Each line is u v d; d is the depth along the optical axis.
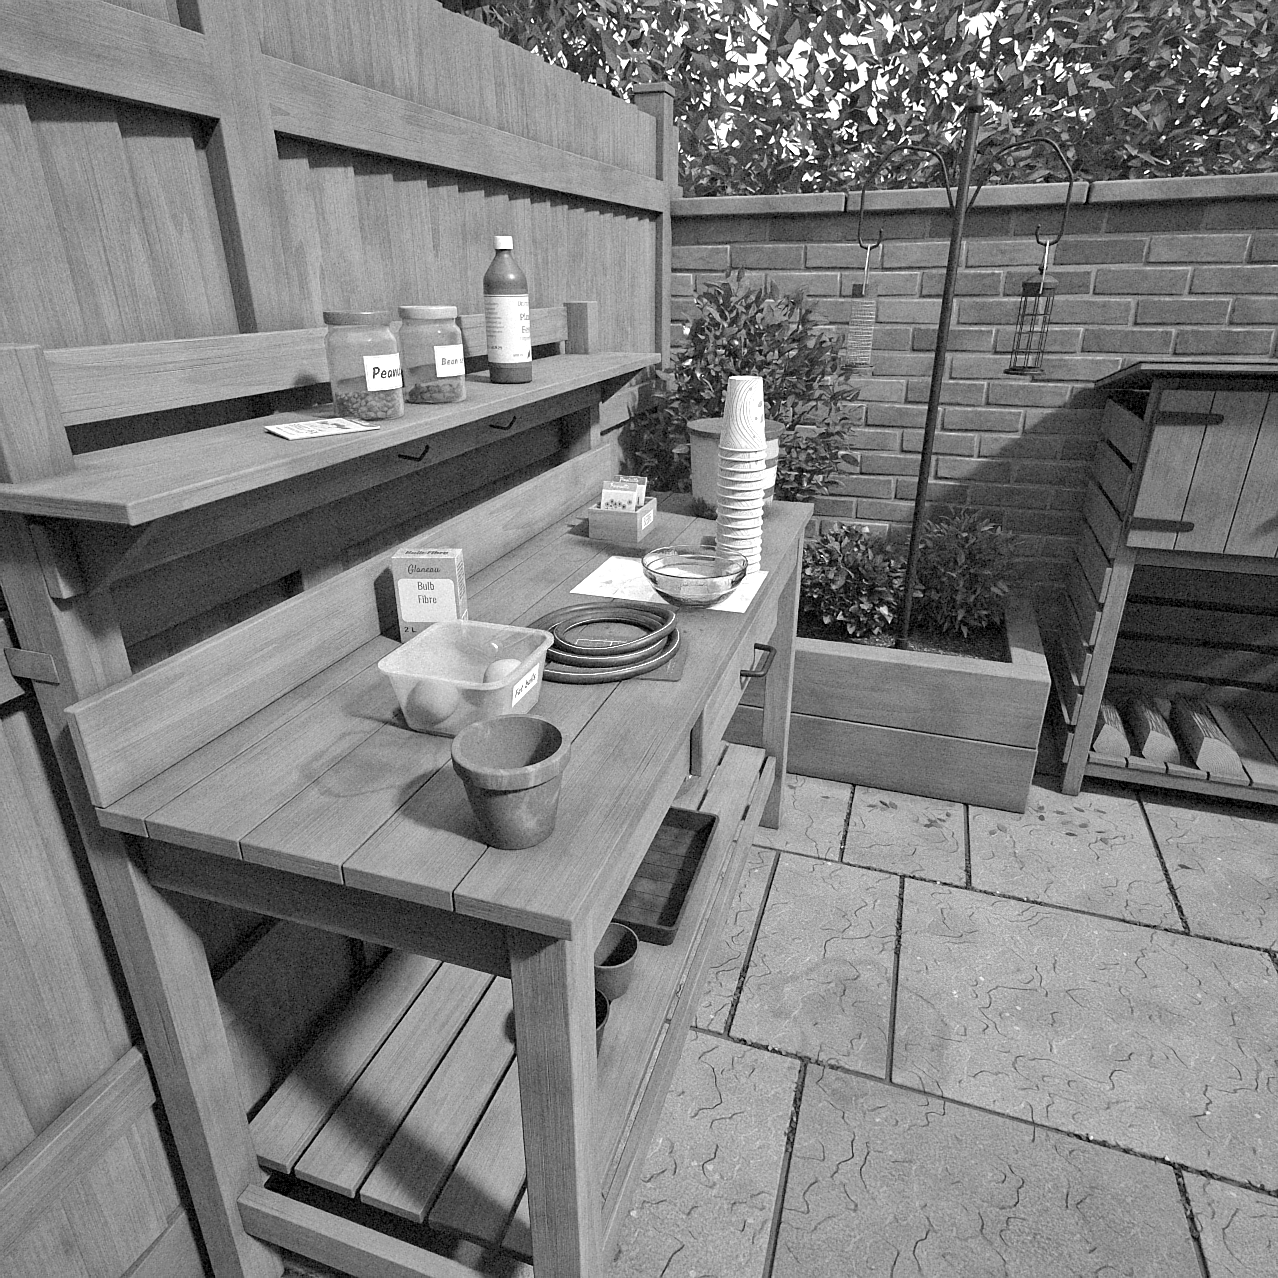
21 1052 0.938
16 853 0.895
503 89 1.637
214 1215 1.134
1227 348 2.285
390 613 1.261
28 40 0.789
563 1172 0.858
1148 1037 1.629
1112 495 2.154
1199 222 2.206
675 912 1.589
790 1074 1.551
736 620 1.293
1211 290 2.249
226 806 0.847
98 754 0.828
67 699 0.829
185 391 0.952
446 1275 1.045
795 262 2.540
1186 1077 1.551
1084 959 1.809
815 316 2.269
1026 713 2.179
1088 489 2.470
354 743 0.958
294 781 0.888
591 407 1.956
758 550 1.438
